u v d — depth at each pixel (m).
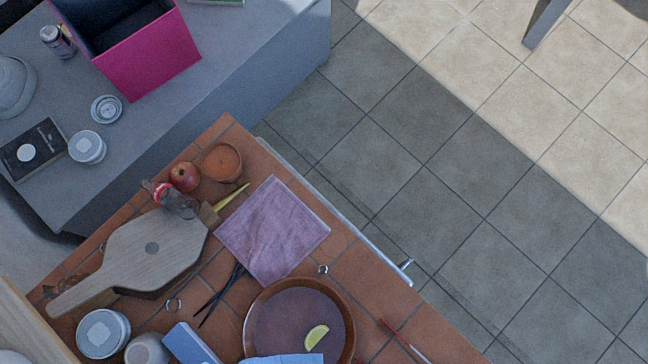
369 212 2.047
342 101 2.171
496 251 2.003
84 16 1.520
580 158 2.099
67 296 0.950
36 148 1.510
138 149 1.532
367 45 2.239
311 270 1.100
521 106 2.160
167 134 1.561
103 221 1.677
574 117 2.146
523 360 1.898
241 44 1.621
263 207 1.131
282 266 1.101
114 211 1.686
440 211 2.046
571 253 1.999
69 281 1.046
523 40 2.206
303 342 1.055
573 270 1.982
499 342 1.915
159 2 1.574
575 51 2.225
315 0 1.675
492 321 1.935
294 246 1.112
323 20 1.866
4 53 1.618
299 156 2.109
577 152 2.106
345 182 2.079
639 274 1.976
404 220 2.037
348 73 2.205
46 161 1.499
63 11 1.454
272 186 1.147
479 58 2.219
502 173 2.085
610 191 2.062
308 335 1.039
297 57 1.926
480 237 2.018
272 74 1.864
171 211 1.088
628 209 2.043
